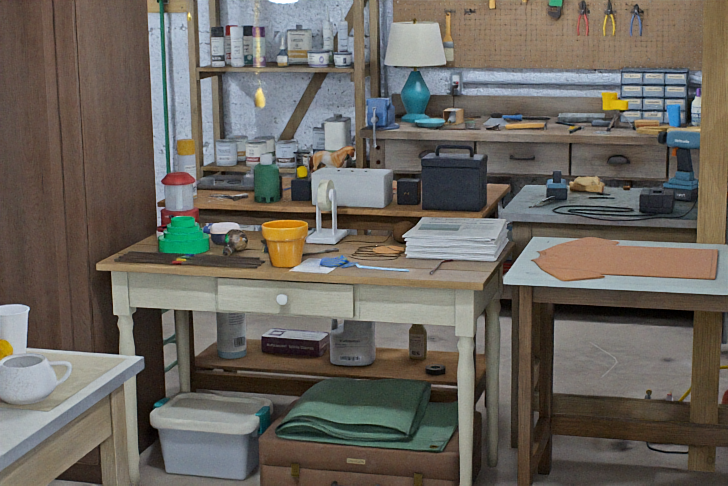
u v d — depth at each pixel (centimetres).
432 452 428.5
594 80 677.3
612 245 438.6
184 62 732.7
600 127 641.3
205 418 460.3
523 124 638.1
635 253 427.0
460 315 411.2
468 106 693.8
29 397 275.5
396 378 464.5
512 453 480.8
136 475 454.5
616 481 454.0
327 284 419.1
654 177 616.5
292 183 491.8
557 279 398.1
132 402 448.9
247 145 699.5
